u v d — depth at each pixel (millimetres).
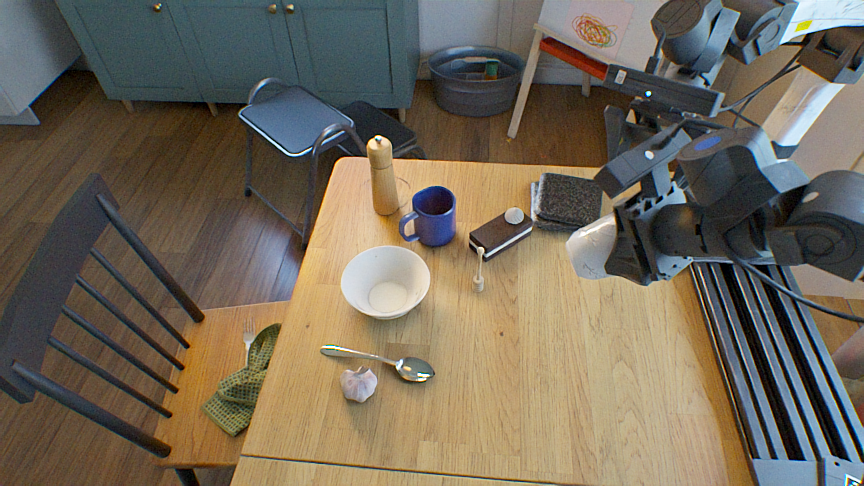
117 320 1864
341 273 1016
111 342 1009
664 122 621
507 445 791
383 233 1082
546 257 1031
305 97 2042
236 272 1997
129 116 2692
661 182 557
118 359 1760
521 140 2485
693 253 540
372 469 773
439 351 899
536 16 2551
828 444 769
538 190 1110
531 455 781
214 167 2406
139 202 2264
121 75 2494
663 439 791
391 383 862
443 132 2538
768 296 945
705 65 620
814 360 826
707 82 643
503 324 932
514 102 2691
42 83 2672
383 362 888
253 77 2439
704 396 834
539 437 798
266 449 795
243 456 790
